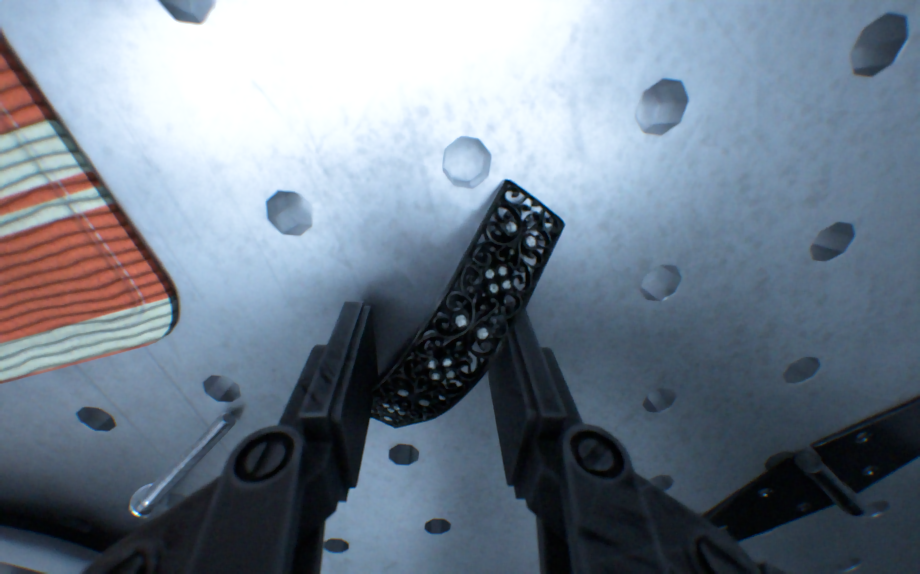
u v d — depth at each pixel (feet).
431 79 0.259
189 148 0.275
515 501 0.483
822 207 0.311
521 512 0.495
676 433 0.433
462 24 0.245
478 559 0.545
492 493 0.474
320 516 0.217
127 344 0.344
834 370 0.395
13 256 0.301
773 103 0.273
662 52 0.256
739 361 0.385
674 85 0.274
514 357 0.257
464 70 0.257
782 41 0.255
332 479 0.218
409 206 0.300
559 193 0.299
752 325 0.365
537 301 0.345
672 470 0.464
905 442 0.445
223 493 0.169
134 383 0.375
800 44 0.256
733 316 0.359
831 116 0.278
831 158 0.292
